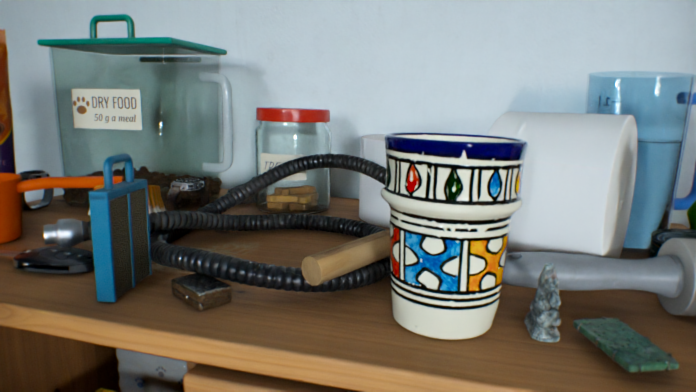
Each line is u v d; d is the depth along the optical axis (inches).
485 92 25.77
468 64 25.75
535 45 24.77
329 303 13.25
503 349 11.02
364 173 21.02
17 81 33.40
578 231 13.85
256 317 12.30
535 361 10.52
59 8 31.54
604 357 10.73
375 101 27.33
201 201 22.91
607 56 24.01
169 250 14.18
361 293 13.99
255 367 10.92
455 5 25.41
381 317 12.47
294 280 13.18
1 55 18.95
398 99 26.98
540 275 12.14
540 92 25.09
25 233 19.06
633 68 23.80
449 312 11.07
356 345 11.01
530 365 10.36
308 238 19.46
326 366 10.45
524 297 14.06
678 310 12.70
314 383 10.69
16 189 17.78
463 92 26.05
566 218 13.94
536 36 24.69
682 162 23.94
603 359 10.64
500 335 11.69
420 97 26.66
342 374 10.39
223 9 28.68
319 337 11.34
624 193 15.62
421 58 26.30
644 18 23.29
